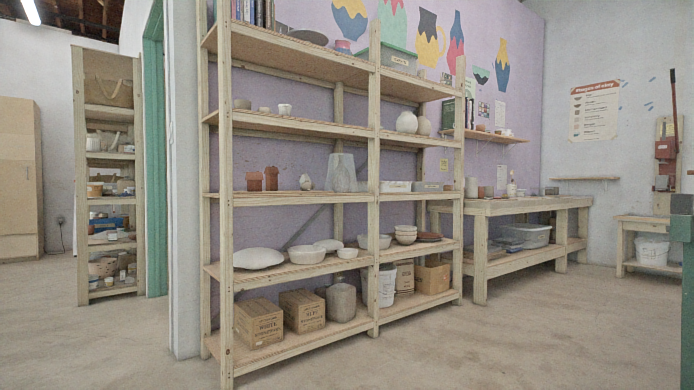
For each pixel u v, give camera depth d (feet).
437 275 7.965
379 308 6.989
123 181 10.041
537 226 11.117
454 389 4.890
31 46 14.206
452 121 9.569
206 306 5.671
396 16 8.607
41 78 14.405
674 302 8.698
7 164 12.510
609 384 5.085
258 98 6.385
